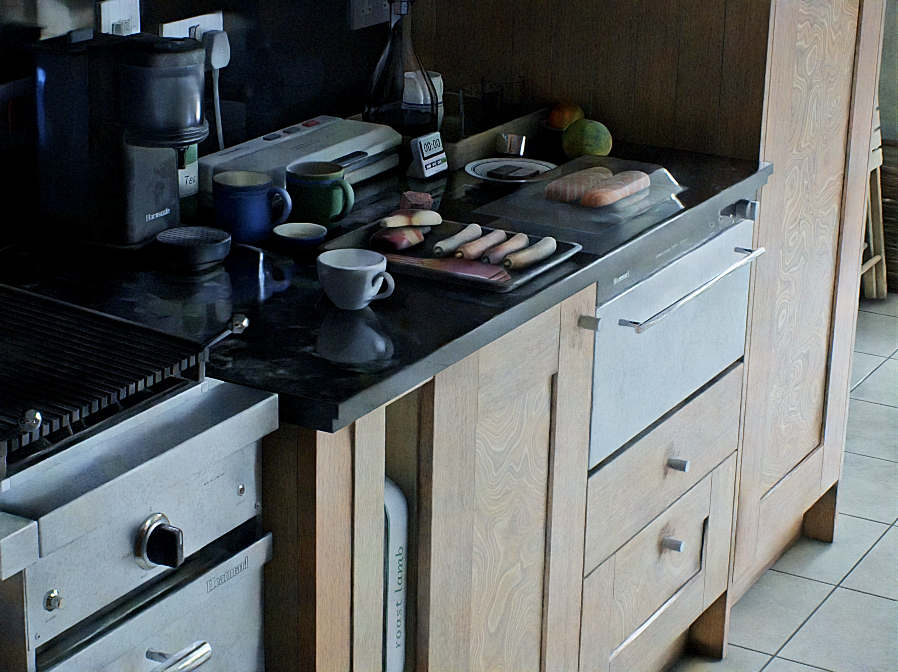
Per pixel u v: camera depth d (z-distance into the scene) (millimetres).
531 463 2750
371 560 2387
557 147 3350
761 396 3518
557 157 3286
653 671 3486
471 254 2700
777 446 3669
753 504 3586
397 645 2542
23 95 2701
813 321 3722
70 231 2679
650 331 3019
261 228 2784
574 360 2795
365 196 3030
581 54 3404
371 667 2435
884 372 5041
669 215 2967
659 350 3064
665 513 3212
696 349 3200
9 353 2159
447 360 2427
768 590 3864
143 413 2136
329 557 2307
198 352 2198
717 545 3457
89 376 2112
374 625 2423
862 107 3722
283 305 2529
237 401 2199
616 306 2890
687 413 3217
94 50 2597
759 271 3393
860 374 5023
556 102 3452
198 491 2161
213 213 2798
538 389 2727
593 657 3054
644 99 3369
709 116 3319
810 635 3693
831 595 3850
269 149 3010
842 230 3756
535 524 2798
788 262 3538
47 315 2272
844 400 3959
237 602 2265
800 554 4021
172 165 2700
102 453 2052
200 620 2206
